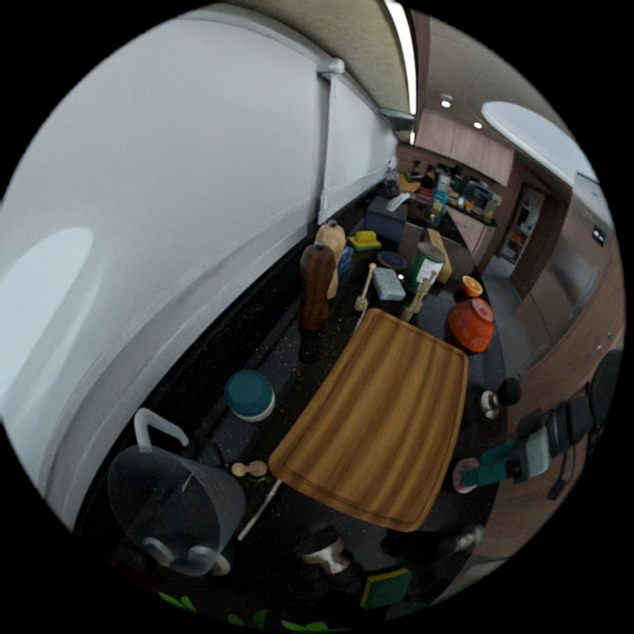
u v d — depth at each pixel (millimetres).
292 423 254
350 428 235
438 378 281
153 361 188
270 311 396
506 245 2789
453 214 1509
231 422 248
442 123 1074
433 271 333
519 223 2319
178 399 229
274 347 340
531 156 530
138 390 171
